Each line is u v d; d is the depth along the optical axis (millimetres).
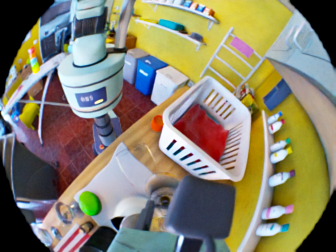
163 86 1491
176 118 519
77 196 266
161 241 53
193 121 602
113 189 350
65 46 1414
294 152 243
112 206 312
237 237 213
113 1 944
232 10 582
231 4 519
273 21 359
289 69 137
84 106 383
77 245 122
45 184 433
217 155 510
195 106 639
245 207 316
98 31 217
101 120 675
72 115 1200
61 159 876
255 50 791
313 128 165
